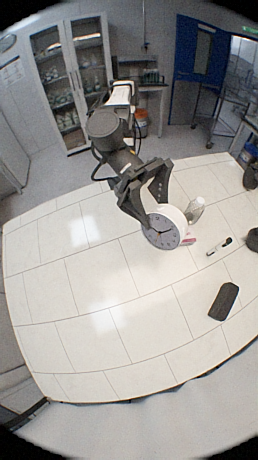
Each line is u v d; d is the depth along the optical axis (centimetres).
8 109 97.6
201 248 52.8
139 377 34.1
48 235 56.5
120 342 40.3
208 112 193.8
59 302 45.7
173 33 61.4
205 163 71.3
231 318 41.2
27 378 48.0
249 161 143.0
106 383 32.7
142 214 28.1
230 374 25.7
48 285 48.1
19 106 104.5
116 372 35.1
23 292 46.4
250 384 15.4
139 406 25.8
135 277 49.5
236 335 37.9
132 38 70.1
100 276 49.8
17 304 44.0
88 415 19.7
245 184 62.4
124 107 25.2
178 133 200.6
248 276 47.0
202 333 40.1
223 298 39.3
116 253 53.0
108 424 15.0
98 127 19.1
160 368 35.5
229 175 68.1
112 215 59.3
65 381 31.5
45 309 44.3
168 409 20.1
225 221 57.0
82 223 58.2
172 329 41.7
